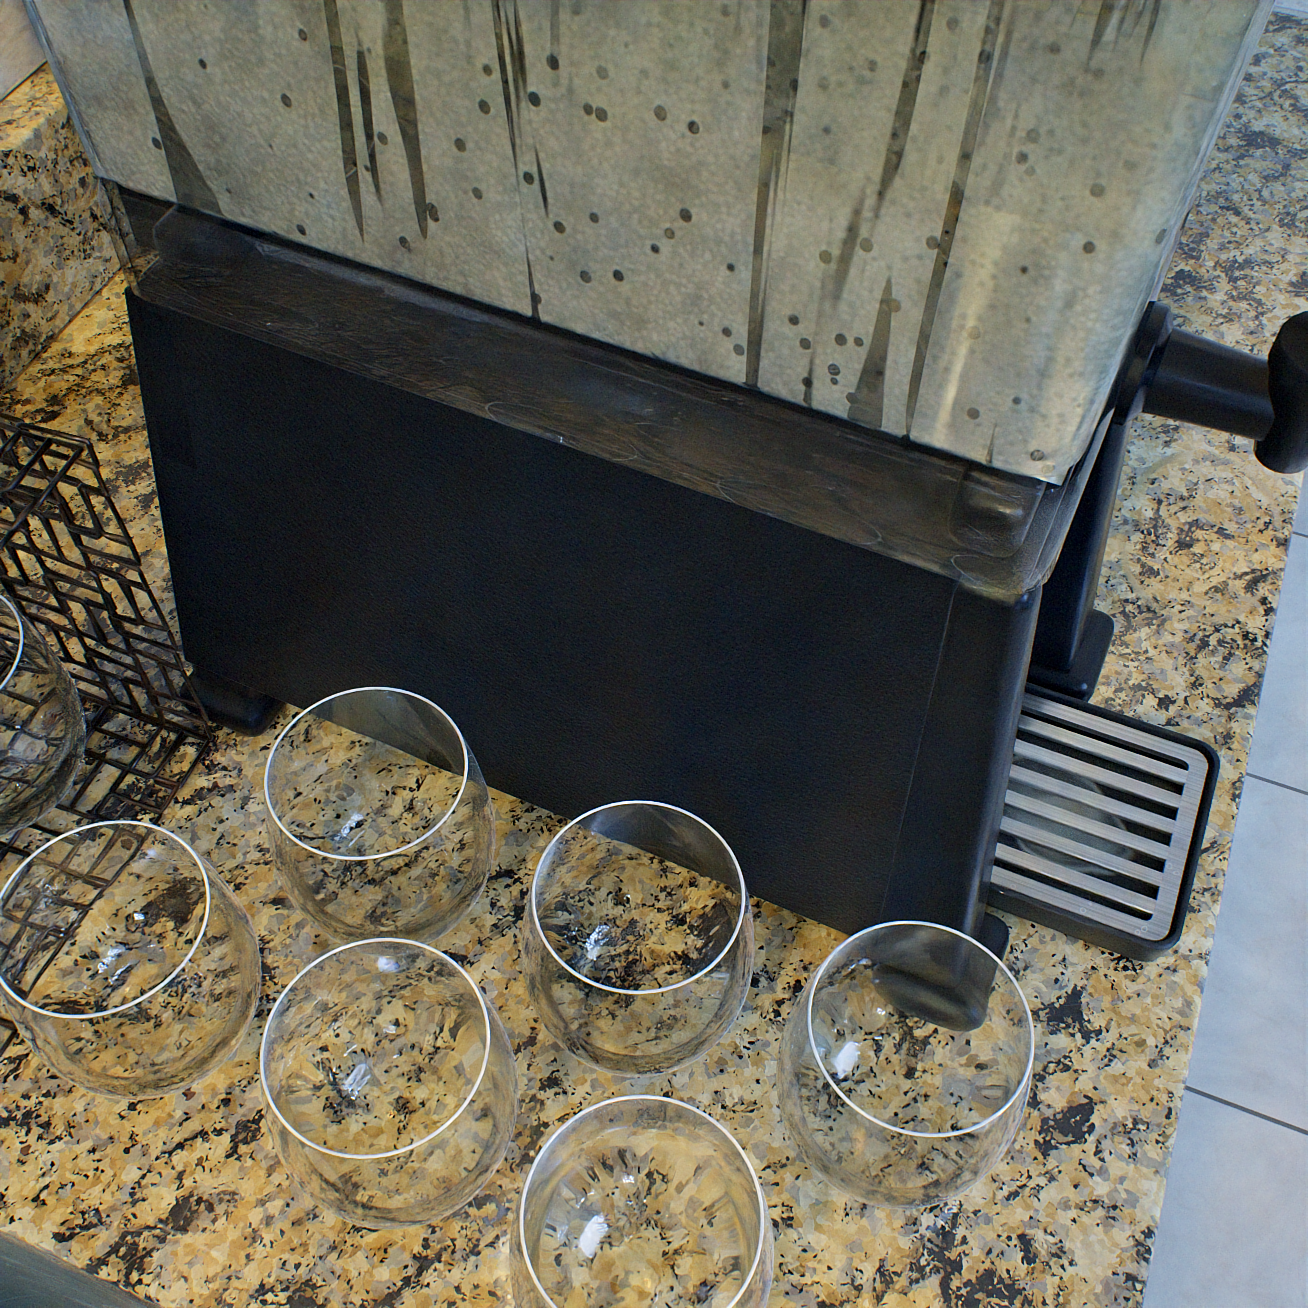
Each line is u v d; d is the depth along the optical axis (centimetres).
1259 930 156.2
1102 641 62.5
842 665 43.1
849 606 41.3
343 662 54.7
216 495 50.8
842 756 46.0
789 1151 51.2
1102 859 56.1
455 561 47.6
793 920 56.5
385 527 48.0
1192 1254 136.5
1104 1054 53.4
